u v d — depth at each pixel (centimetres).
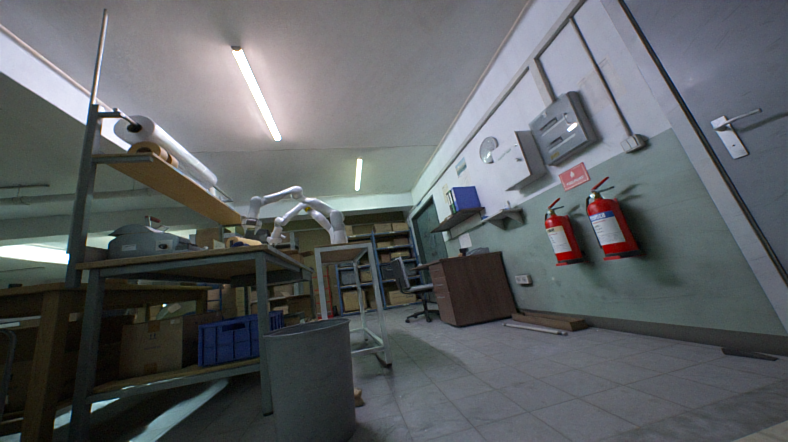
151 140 158.8
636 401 82.2
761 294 100.3
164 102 229.9
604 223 139.6
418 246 544.9
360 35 195.2
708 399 77.8
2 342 117.1
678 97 115.8
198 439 99.3
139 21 164.9
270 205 483.1
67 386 120.9
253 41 188.0
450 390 109.6
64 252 588.9
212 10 164.8
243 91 230.5
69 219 421.7
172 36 176.6
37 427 101.8
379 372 145.6
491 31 207.7
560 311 197.6
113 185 354.3
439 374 129.4
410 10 182.5
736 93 99.7
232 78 215.8
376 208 517.0
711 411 72.3
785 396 74.0
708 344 117.3
